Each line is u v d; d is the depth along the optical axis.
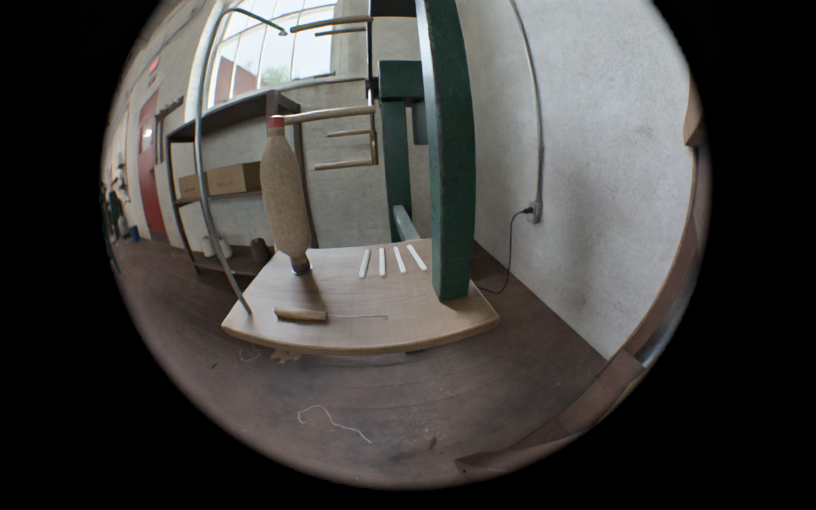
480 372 0.416
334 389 0.358
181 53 0.608
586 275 0.458
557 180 0.653
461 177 0.179
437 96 0.162
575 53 0.400
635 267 0.235
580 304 0.447
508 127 0.954
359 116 1.193
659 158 0.168
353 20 0.385
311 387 0.341
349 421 0.228
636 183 0.272
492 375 0.388
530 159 0.816
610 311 0.282
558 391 0.190
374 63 1.140
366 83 0.623
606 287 0.343
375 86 0.632
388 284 0.250
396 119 0.664
